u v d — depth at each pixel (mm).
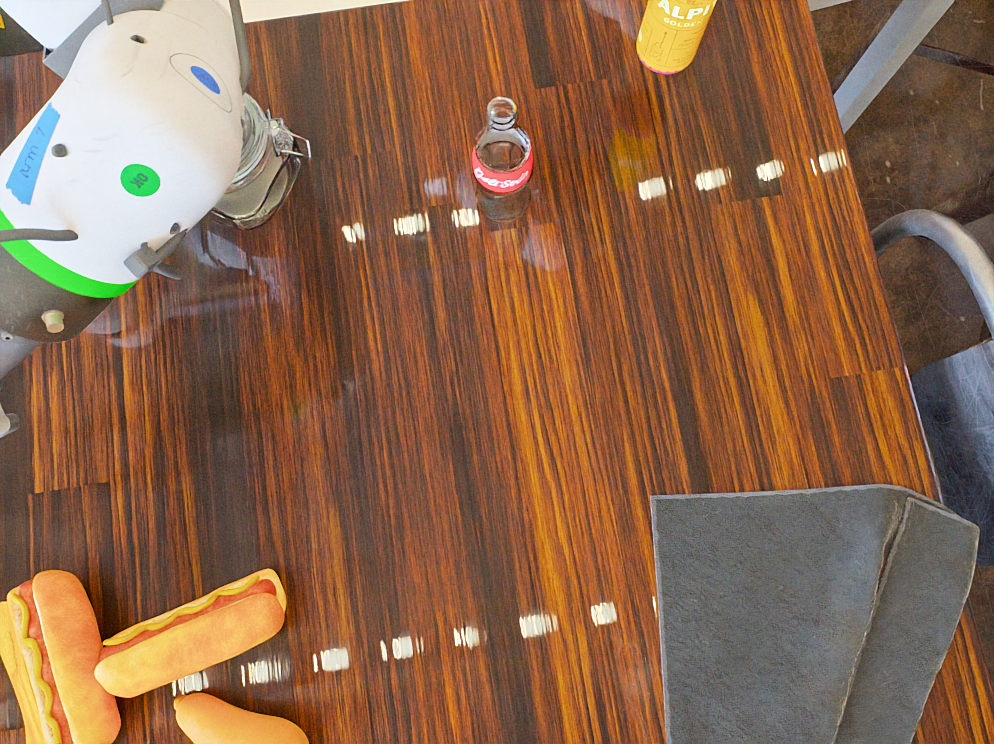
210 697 684
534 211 800
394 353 768
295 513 736
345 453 748
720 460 748
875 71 1200
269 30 841
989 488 770
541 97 826
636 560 729
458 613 718
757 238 795
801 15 847
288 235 793
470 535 733
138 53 473
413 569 726
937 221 775
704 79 831
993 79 1843
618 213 800
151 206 481
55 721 651
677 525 733
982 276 730
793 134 818
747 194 804
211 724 660
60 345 768
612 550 731
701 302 781
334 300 779
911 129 1816
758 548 729
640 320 776
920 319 1722
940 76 1844
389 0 925
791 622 716
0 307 504
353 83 828
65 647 660
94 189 468
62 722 652
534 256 790
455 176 807
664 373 765
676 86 829
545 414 757
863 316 778
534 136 817
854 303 781
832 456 750
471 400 759
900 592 720
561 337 772
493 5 848
